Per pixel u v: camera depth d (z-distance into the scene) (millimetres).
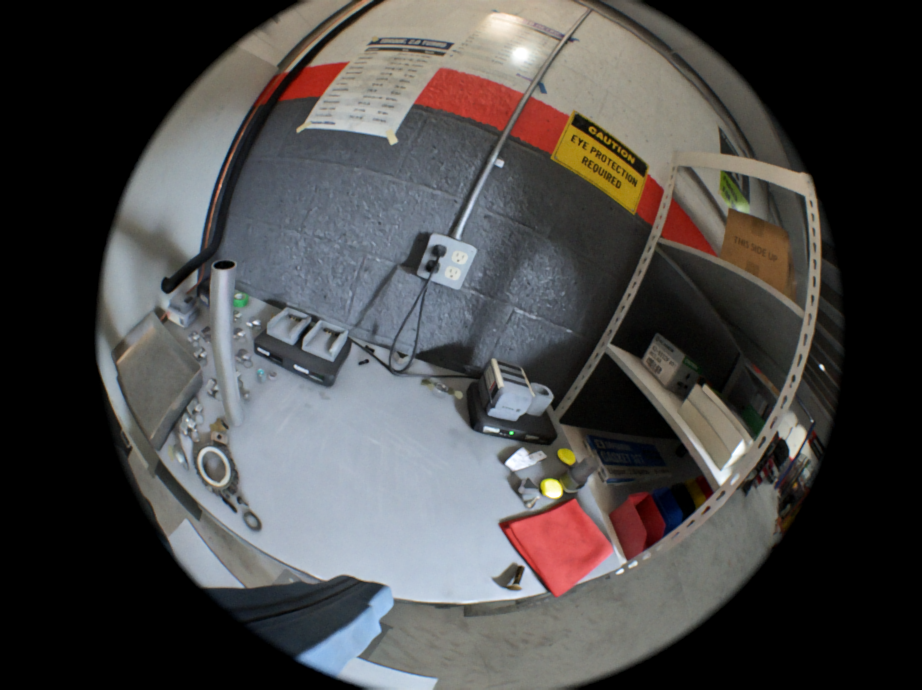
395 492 342
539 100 487
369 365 600
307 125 443
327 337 540
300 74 312
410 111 485
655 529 392
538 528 349
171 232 233
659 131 502
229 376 242
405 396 561
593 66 395
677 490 567
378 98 449
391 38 313
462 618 555
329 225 592
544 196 615
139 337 134
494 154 542
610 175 589
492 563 271
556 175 591
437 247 575
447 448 475
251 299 573
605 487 600
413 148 536
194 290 469
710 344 896
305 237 594
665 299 768
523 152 561
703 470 267
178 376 223
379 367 611
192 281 442
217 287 186
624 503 472
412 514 317
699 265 469
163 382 174
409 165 555
